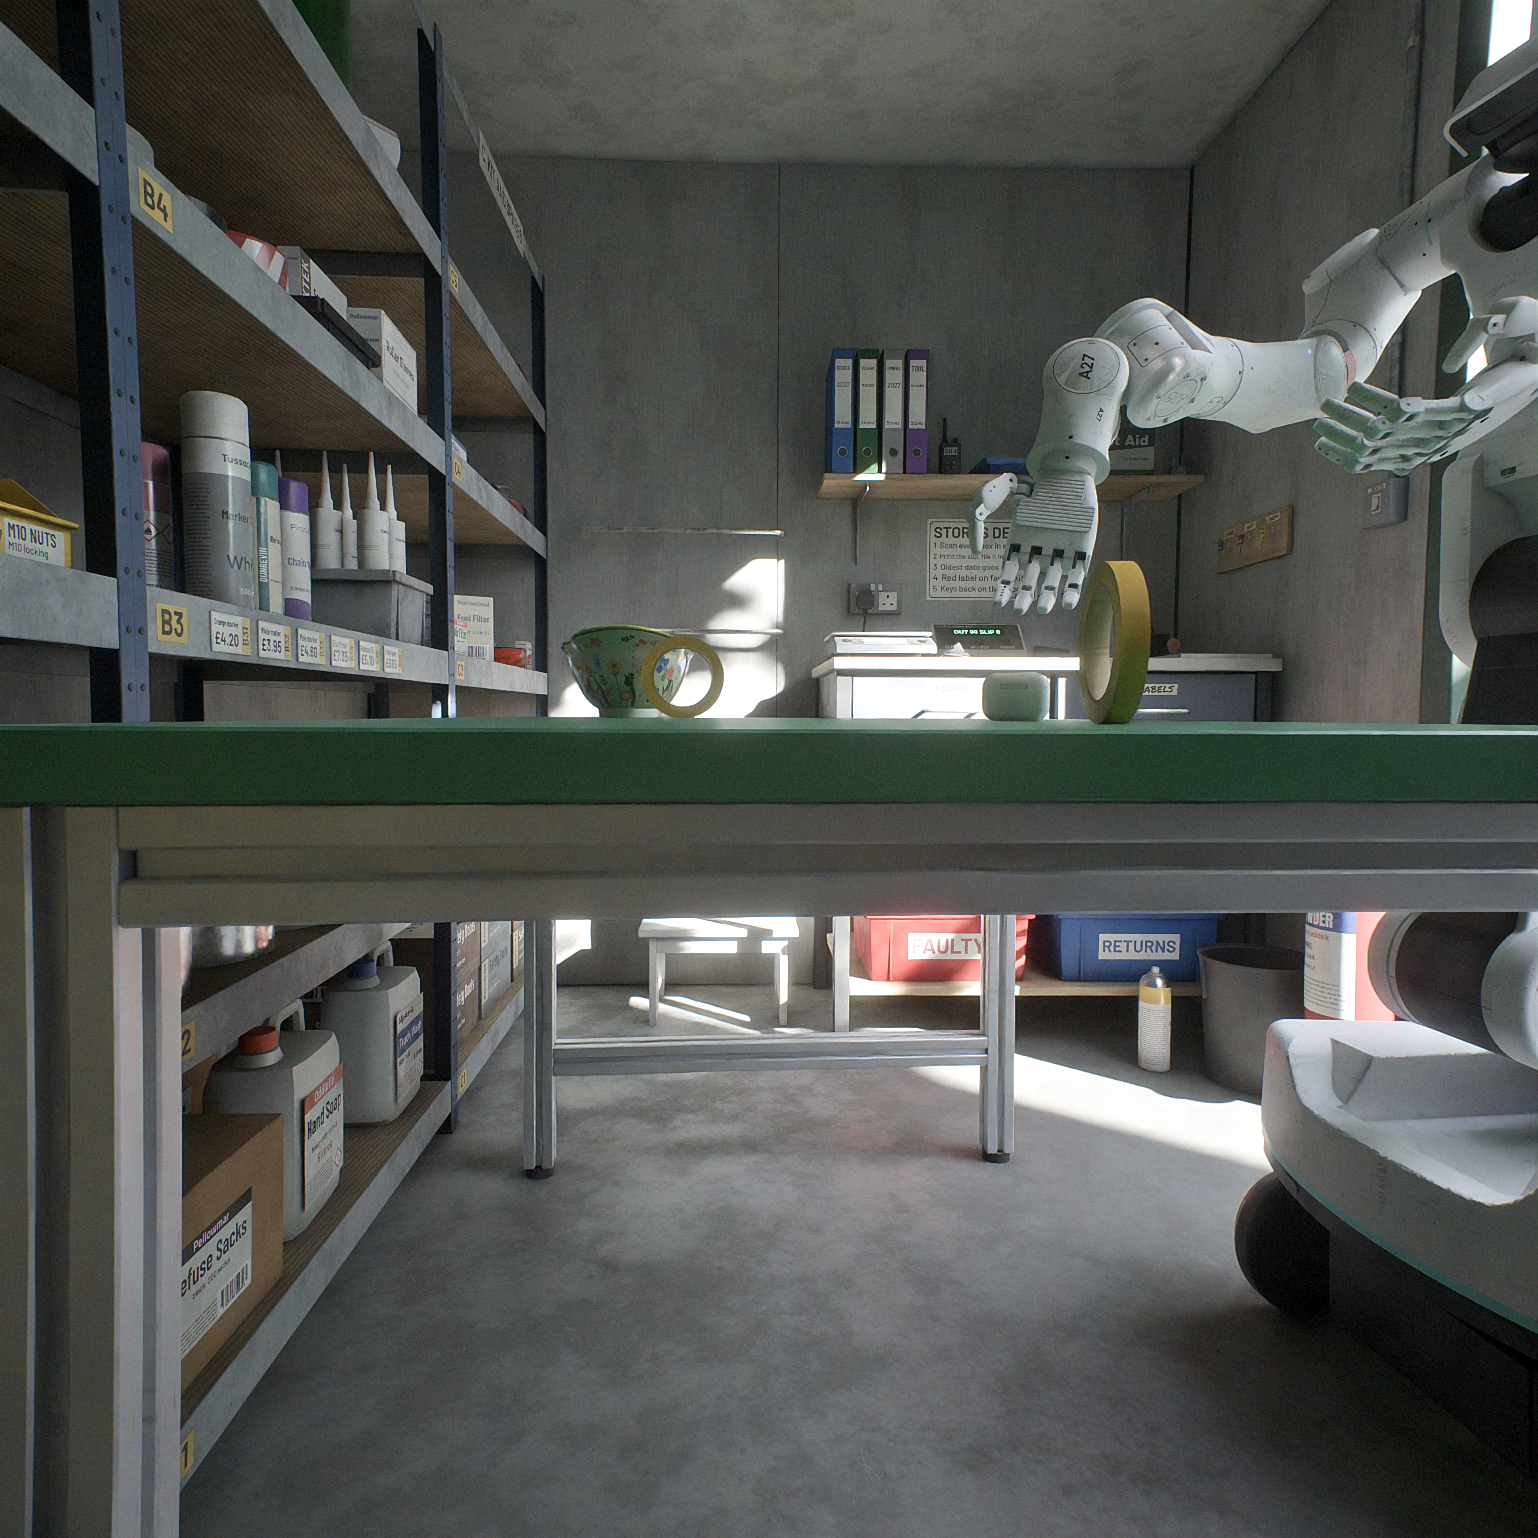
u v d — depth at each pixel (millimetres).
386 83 2472
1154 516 2873
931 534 2852
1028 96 2502
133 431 885
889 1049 1732
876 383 2590
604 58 2365
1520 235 1081
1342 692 2106
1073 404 941
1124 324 969
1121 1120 1950
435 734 380
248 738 375
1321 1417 1149
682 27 2259
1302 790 411
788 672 2858
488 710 2835
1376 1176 1082
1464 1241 990
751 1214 1574
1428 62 1894
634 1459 1069
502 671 2268
